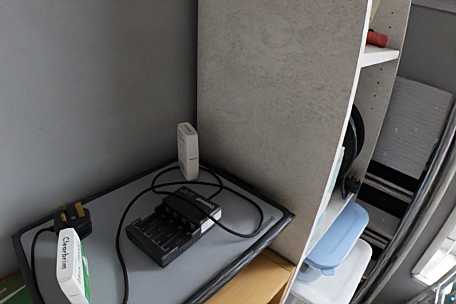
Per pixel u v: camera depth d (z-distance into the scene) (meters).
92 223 0.341
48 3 0.259
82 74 0.333
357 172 0.691
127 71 0.385
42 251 0.286
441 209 0.779
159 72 0.429
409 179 0.778
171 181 0.441
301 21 0.294
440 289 0.726
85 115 0.361
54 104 0.319
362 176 0.683
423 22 0.641
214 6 0.381
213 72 0.436
